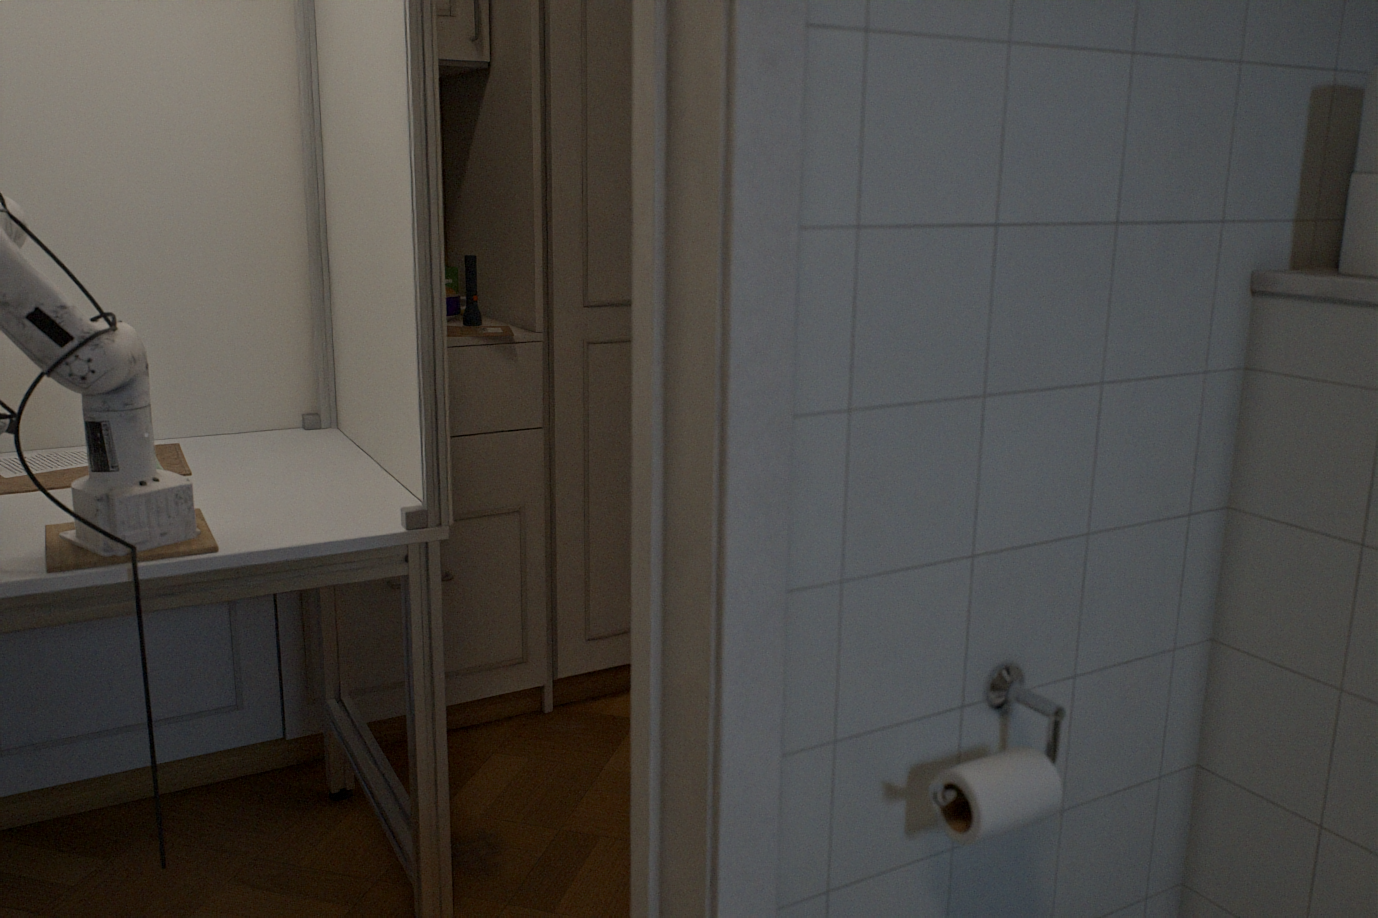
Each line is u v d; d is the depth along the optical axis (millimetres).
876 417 1010
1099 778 1261
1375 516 1135
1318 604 1195
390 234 1792
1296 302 1183
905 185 975
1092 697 1228
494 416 2566
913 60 954
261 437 2188
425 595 1688
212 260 2139
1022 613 1150
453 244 2974
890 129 957
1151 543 1224
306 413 2272
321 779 2490
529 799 2421
